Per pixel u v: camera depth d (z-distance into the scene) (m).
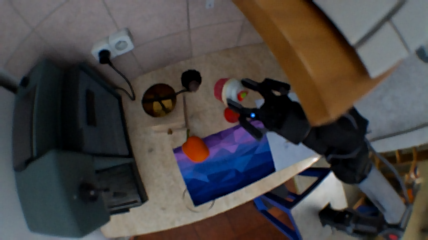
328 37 0.098
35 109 0.150
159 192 0.449
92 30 0.259
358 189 1.304
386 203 0.116
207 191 0.461
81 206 0.153
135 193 0.399
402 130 0.244
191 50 0.537
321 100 0.083
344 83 0.085
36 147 0.137
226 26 0.468
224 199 0.459
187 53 0.543
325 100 0.080
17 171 0.109
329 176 0.493
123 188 0.399
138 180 0.420
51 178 0.126
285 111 0.262
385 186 0.132
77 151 0.214
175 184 0.461
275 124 0.258
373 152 0.156
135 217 0.415
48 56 0.218
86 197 0.162
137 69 0.504
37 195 0.110
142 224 0.411
